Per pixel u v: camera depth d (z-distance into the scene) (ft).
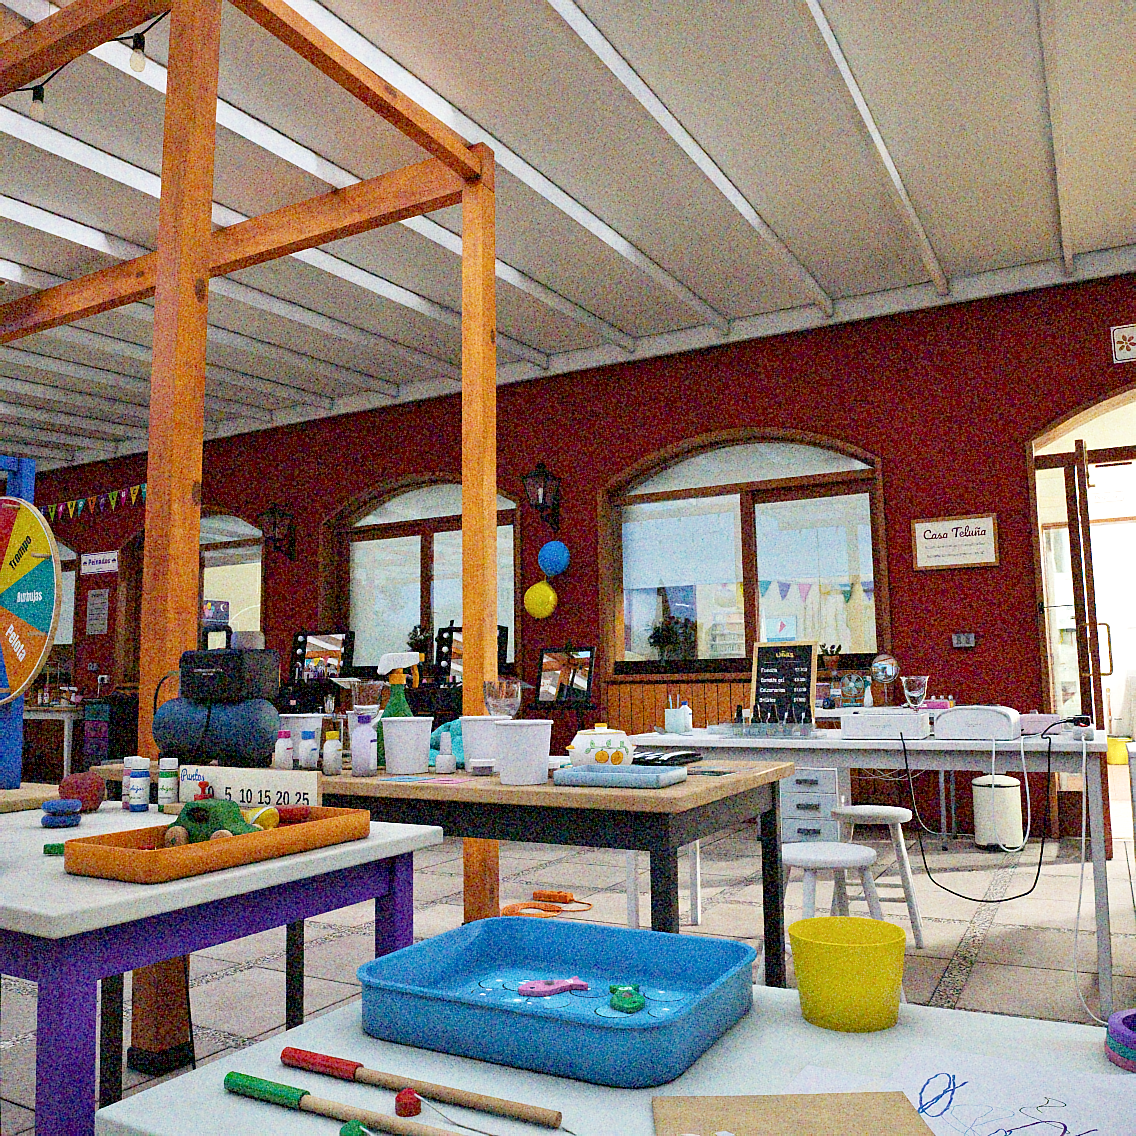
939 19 11.238
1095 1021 8.498
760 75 12.327
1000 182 15.608
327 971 10.499
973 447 19.579
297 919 3.888
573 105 12.889
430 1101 2.755
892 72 12.339
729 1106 2.655
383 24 10.974
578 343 23.634
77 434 30.996
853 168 14.984
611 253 17.137
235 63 11.575
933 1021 3.323
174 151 8.648
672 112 13.161
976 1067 2.905
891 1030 3.250
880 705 19.154
